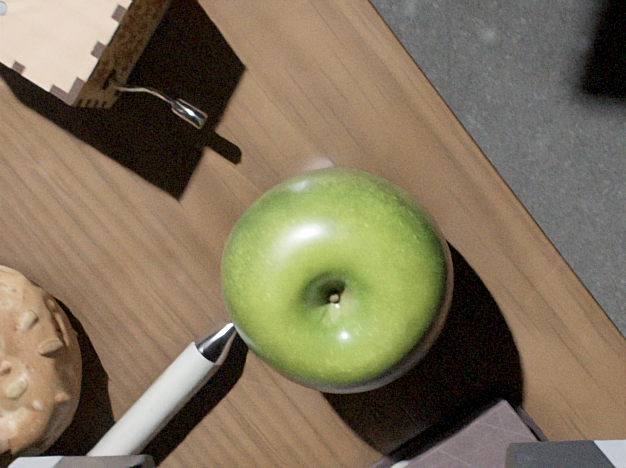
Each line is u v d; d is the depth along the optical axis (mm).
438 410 347
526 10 1119
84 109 327
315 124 322
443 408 347
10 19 280
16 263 344
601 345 336
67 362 334
